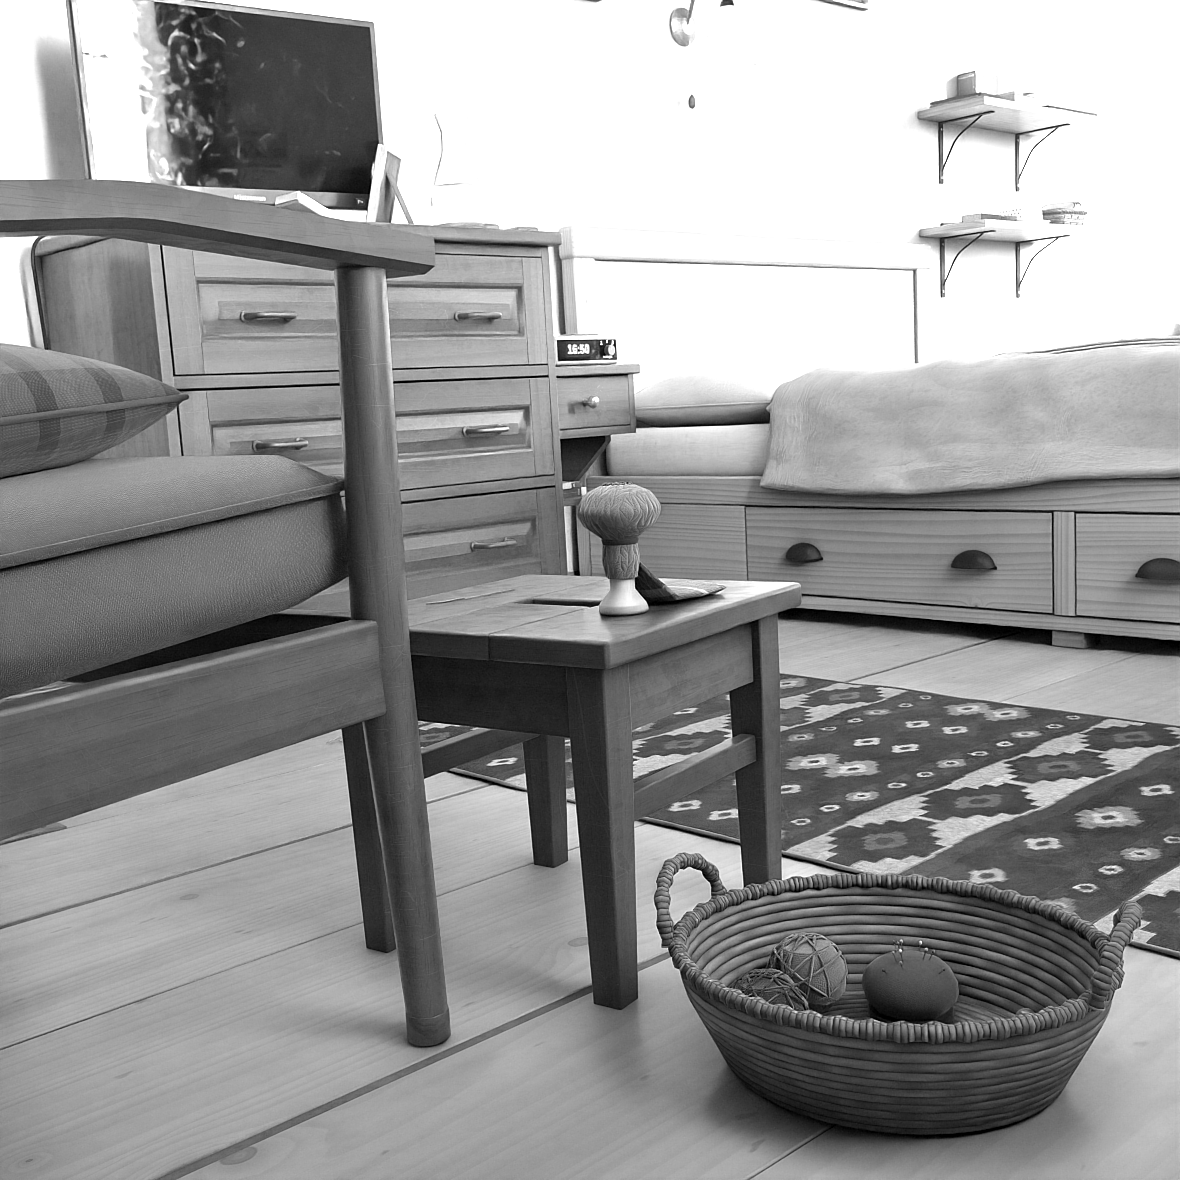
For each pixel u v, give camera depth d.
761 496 2.912
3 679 0.795
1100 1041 1.015
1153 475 2.287
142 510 0.883
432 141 3.028
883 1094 0.879
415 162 3.002
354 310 0.973
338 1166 0.905
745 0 3.668
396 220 2.979
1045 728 1.894
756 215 3.755
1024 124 4.419
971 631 2.677
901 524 2.669
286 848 1.573
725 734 1.956
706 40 3.580
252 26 2.499
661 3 3.464
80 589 0.833
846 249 3.898
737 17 3.375
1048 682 2.199
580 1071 1.011
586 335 3.041
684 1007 1.107
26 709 0.763
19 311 2.462
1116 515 2.355
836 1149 0.891
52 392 0.955
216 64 2.468
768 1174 0.867
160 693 0.837
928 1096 0.874
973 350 4.506
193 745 0.860
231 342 2.277
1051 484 2.433
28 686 0.830
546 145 3.245
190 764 0.858
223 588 0.923
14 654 0.797
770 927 1.109
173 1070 1.052
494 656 1.100
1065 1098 0.939
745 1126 0.924
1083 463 2.374
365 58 2.625
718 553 3.022
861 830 1.504
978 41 4.402
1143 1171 0.850
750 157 3.723
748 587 1.278
